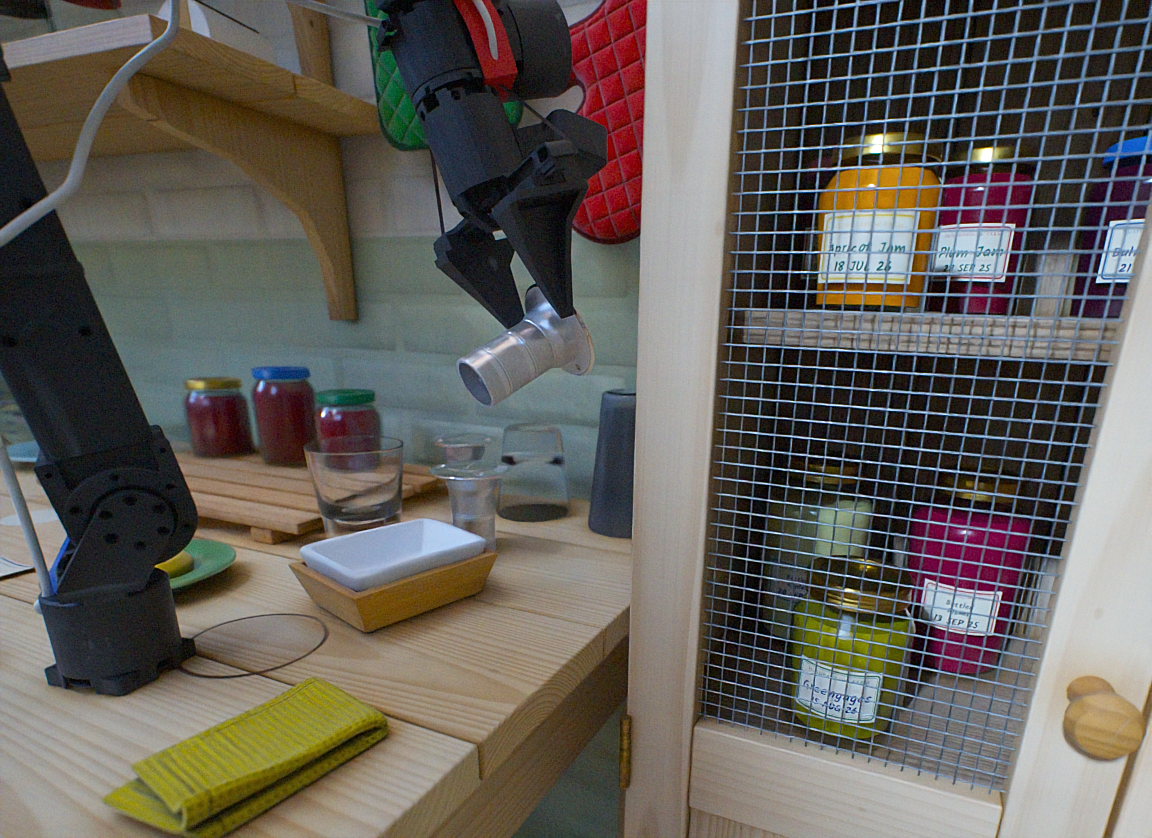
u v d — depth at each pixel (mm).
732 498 587
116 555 364
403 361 882
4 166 309
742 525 642
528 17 433
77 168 327
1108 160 459
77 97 695
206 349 1022
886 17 561
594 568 604
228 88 647
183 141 867
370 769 331
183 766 306
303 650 443
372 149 808
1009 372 600
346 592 447
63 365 340
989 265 485
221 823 283
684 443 396
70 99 703
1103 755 316
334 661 431
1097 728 312
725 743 444
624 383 767
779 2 492
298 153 769
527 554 633
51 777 319
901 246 384
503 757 380
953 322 349
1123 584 326
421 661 435
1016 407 605
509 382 457
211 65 587
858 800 417
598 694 603
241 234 930
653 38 339
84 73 620
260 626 474
